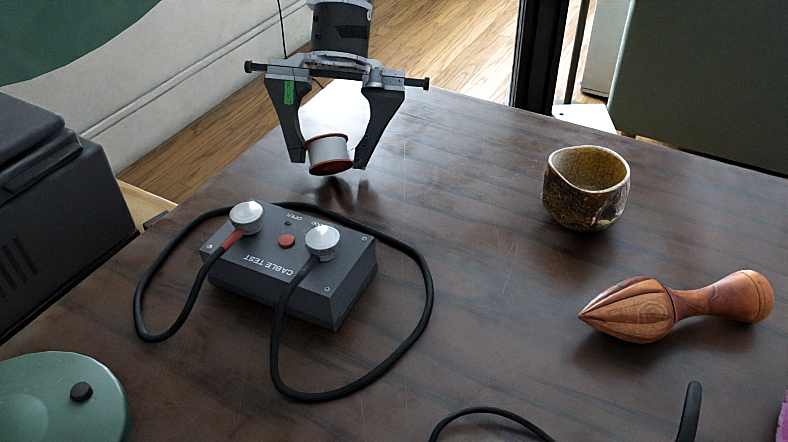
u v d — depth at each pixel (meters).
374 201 0.589
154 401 0.434
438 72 2.265
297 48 2.429
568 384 0.436
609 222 0.522
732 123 1.577
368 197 0.593
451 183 0.606
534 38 0.907
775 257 0.521
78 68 1.651
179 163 1.889
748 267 0.514
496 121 0.685
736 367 0.442
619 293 0.440
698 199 0.579
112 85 1.761
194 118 2.061
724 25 1.449
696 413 0.191
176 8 1.873
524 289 0.502
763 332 0.464
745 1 1.397
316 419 0.420
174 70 1.943
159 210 0.772
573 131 0.667
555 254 0.531
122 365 0.457
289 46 2.381
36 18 0.234
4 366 0.441
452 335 0.470
